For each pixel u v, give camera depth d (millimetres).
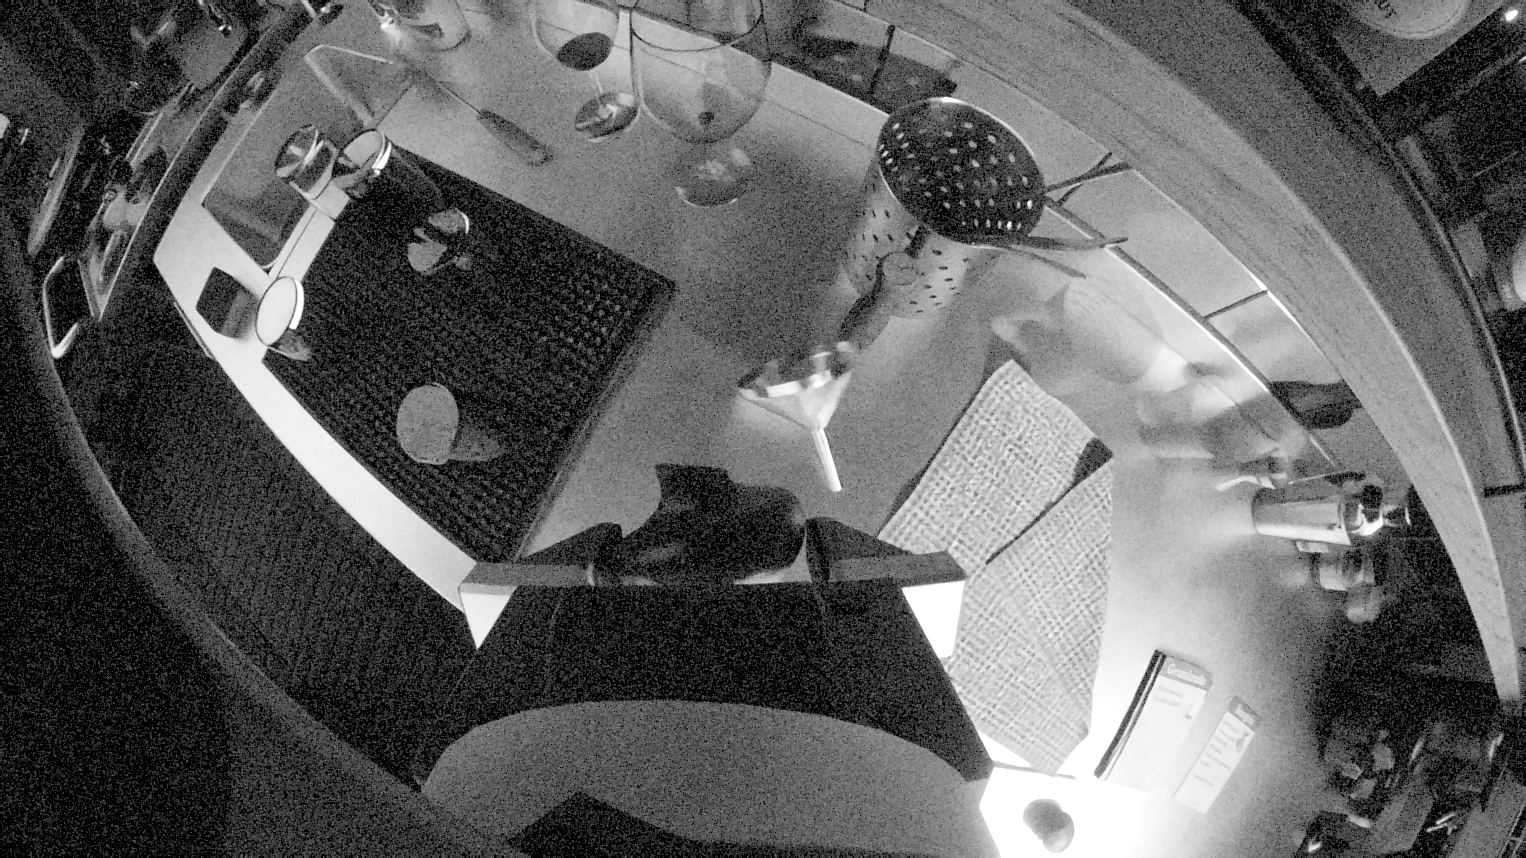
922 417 451
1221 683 430
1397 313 87
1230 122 87
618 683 55
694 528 109
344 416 411
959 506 439
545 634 72
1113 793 406
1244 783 410
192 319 409
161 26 253
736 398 443
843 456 442
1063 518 442
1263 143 88
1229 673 433
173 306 1077
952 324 466
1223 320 404
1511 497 91
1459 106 79
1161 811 403
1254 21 101
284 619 1143
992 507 441
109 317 384
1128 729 411
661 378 441
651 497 426
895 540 432
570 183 463
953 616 103
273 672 1104
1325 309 105
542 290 443
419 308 433
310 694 1113
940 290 389
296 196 620
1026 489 445
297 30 728
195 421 1197
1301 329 333
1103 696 423
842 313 460
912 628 76
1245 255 116
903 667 67
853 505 436
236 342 412
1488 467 88
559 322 439
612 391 437
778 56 433
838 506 435
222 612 1107
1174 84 88
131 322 1205
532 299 434
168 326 1230
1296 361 367
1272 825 398
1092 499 441
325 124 599
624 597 65
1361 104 56
